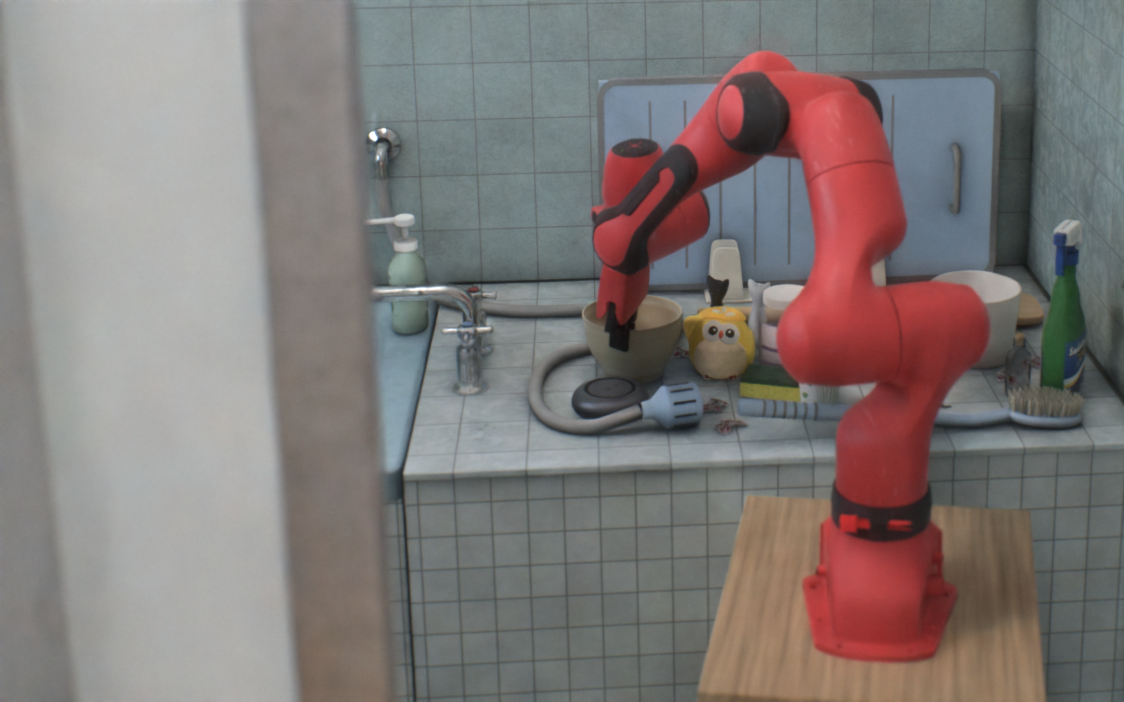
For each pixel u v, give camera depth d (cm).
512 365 286.1
